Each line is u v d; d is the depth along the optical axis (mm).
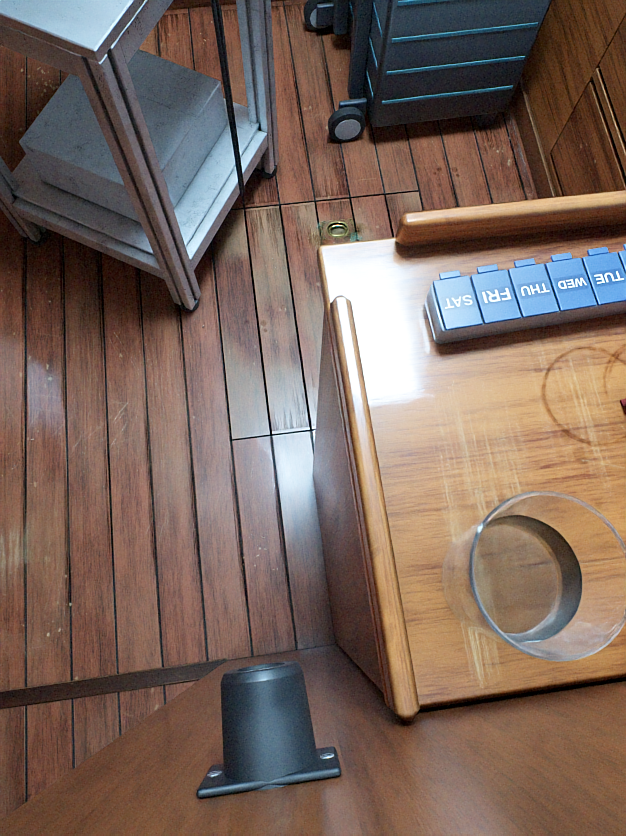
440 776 233
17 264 1232
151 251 1077
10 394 1153
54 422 1139
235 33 1419
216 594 1057
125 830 222
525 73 1308
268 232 1268
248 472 1120
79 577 1060
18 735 987
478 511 385
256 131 1170
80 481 1108
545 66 1219
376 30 1116
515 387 409
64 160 1009
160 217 914
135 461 1121
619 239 445
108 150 1016
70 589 1055
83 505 1096
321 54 1407
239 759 255
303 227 1273
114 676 1012
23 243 1246
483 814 189
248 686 261
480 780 221
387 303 425
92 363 1174
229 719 263
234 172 1142
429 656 359
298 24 1431
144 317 1205
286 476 1120
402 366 412
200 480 1114
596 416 405
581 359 417
